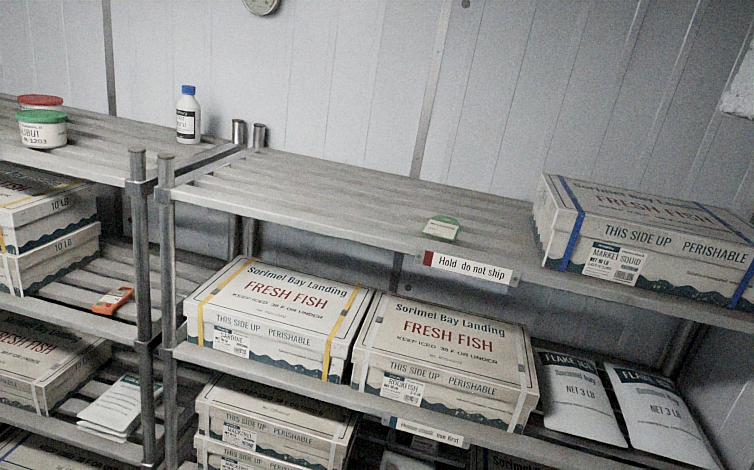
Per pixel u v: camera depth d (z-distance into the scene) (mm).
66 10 1373
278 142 1370
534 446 997
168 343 1096
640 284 845
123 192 1550
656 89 1118
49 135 1058
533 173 1245
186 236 1556
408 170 1316
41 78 1470
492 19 1142
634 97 1134
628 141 1170
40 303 1186
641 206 920
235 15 1273
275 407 1201
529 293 1364
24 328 1502
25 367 1353
